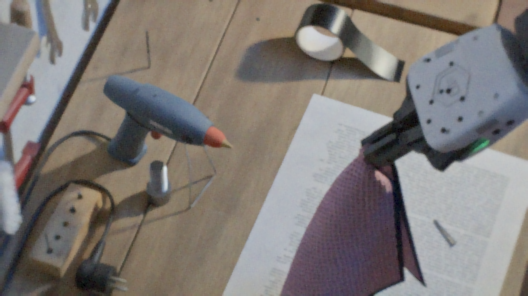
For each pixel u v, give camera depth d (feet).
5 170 4.640
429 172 5.435
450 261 5.206
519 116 3.927
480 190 5.392
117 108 5.587
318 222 4.506
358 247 4.517
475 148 4.068
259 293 5.111
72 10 5.544
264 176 5.412
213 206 5.328
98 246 5.125
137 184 5.379
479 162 5.468
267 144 5.500
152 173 5.170
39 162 5.431
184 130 4.979
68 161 5.434
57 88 5.630
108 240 5.232
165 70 5.703
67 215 5.184
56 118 5.726
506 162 5.470
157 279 5.139
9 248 5.203
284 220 5.295
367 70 5.724
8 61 3.310
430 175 5.427
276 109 5.600
